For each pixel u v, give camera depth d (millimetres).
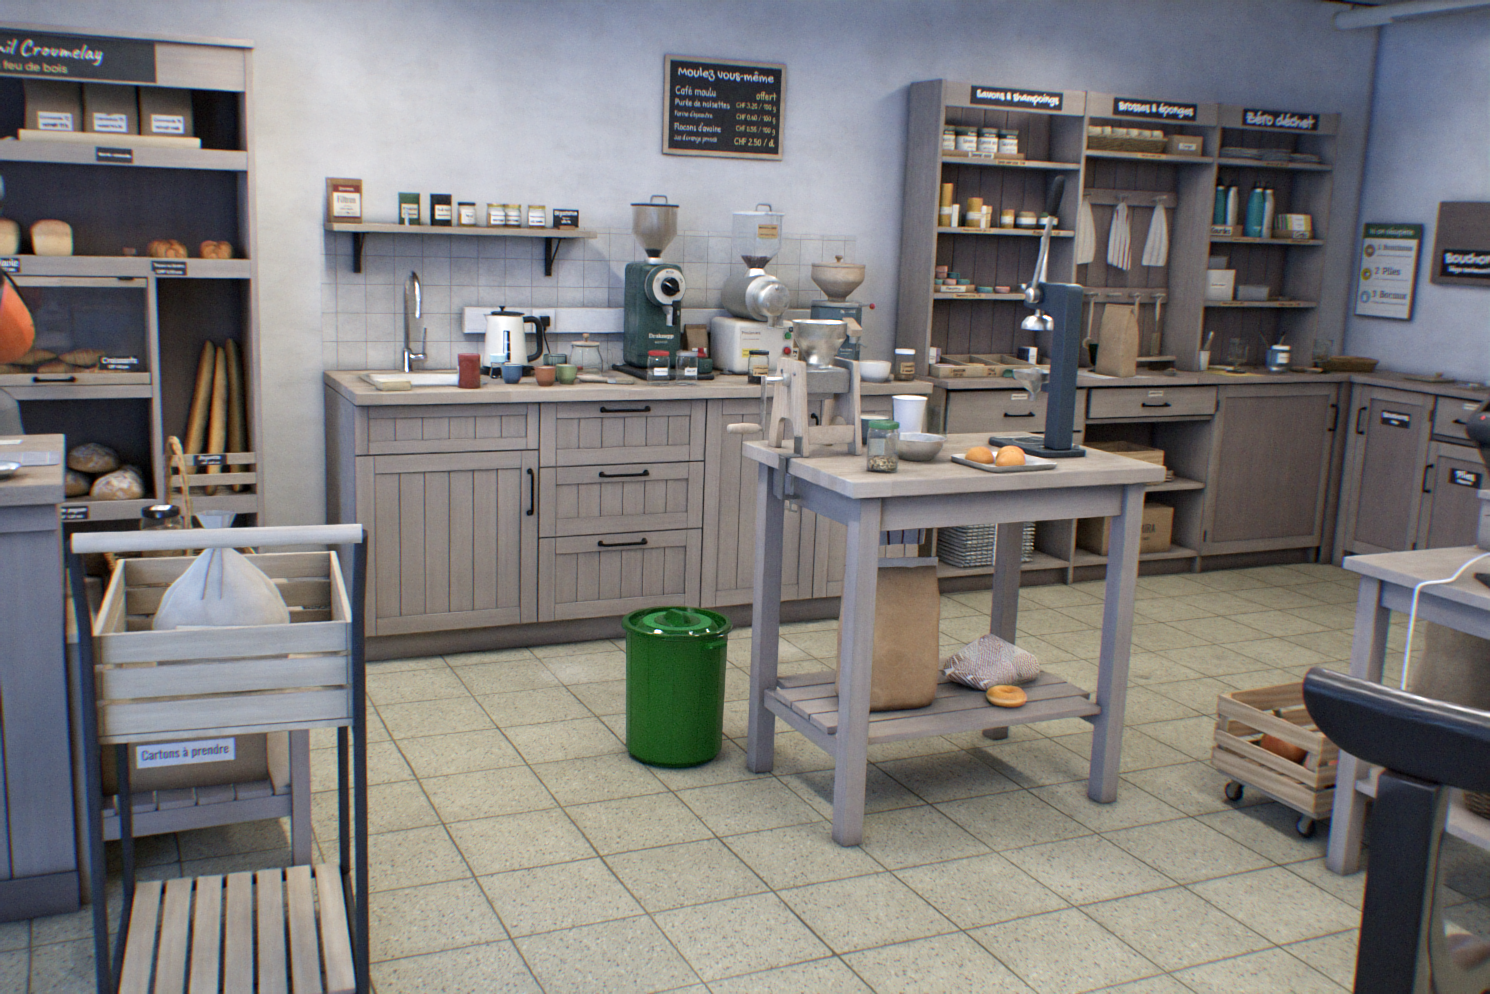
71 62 4165
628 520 4915
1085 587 6014
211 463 4535
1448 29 6364
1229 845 3520
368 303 5012
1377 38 6698
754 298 5245
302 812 3184
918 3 5678
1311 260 6532
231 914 2780
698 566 5060
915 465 3469
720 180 5472
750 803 3668
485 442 4654
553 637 4957
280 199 4829
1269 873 3373
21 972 2750
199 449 4717
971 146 5685
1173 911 3166
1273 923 3128
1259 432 6314
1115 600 3650
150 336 4391
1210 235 6291
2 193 3246
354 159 4903
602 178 5278
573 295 5315
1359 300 6835
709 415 4967
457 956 2867
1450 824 3099
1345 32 6611
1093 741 3758
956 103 5547
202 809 3101
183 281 4725
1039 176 6026
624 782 3775
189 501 3044
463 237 5106
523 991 2747
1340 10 6574
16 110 4434
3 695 2863
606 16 5171
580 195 5256
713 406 4967
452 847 3354
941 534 5958
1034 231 5807
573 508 4829
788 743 4099
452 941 2924
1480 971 1505
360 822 2459
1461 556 3330
